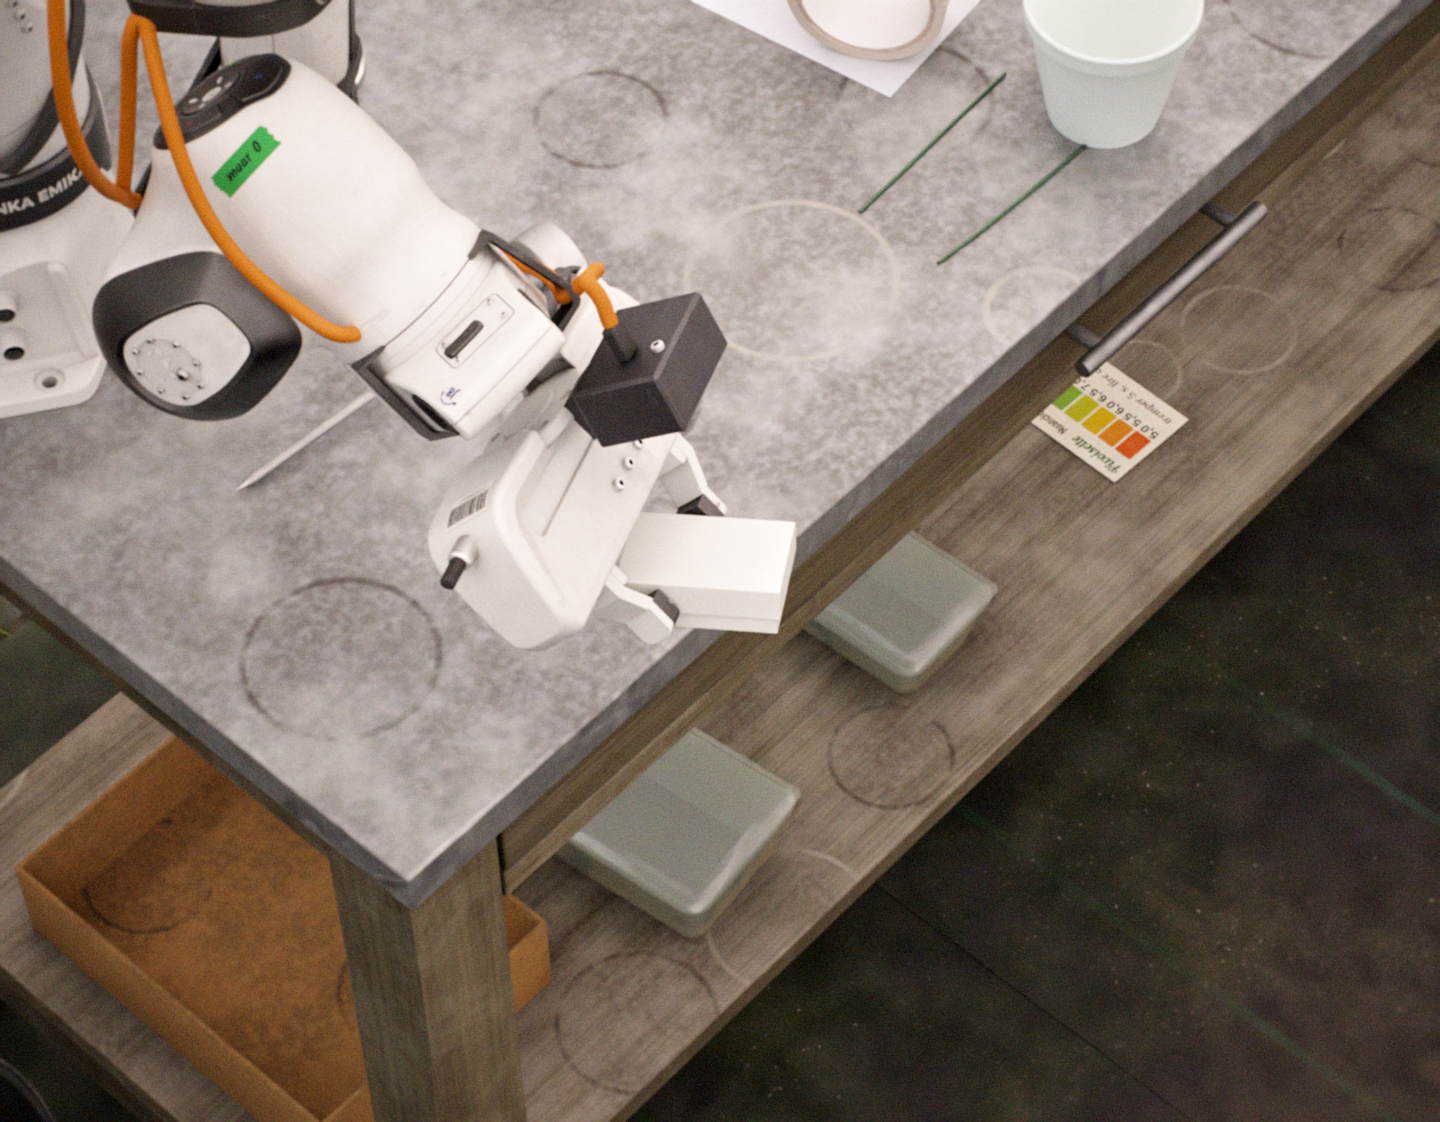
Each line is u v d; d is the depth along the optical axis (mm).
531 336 1666
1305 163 2368
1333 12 2213
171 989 2582
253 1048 2553
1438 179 3032
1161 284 2208
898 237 2109
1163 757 2960
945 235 2110
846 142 2154
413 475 2010
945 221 2116
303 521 1992
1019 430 2251
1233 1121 2762
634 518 1760
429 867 1865
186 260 1701
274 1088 2454
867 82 2183
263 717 1915
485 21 2218
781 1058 2800
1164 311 2950
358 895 2008
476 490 1707
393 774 1893
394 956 2028
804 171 2141
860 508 2025
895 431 2024
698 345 1715
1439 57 3115
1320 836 2914
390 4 2227
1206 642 3028
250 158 1663
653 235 2113
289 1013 2570
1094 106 2111
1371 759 2957
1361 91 2374
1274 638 3029
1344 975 2838
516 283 1711
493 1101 2184
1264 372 2911
